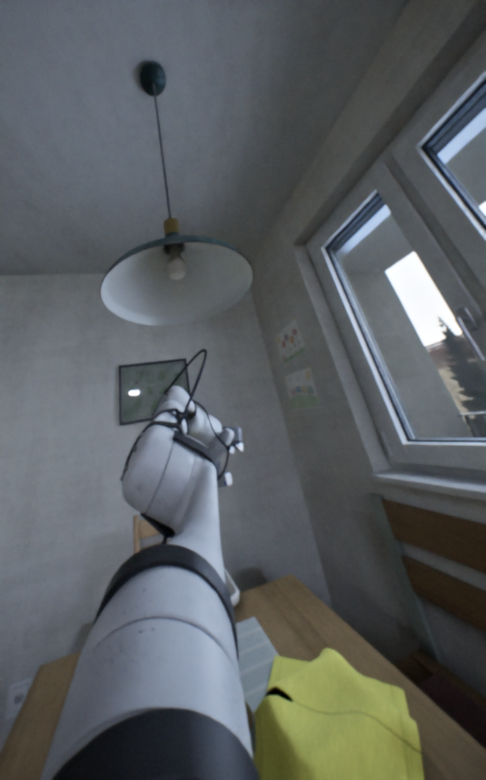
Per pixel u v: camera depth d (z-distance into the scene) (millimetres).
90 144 1108
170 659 109
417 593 902
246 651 636
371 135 1022
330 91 1074
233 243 1879
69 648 1120
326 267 1400
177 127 1103
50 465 1382
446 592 813
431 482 850
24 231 1470
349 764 374
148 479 272
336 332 1355
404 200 982
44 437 1430
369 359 1176
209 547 181
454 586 791
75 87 926
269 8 827
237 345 1918
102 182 1276
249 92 1029
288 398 1684
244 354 1898
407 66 879
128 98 982
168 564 153
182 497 272
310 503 1508
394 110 932
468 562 754
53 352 1632
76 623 1156
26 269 1765
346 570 1256
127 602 134
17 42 803
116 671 107
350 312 1277
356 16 878
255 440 1653
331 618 690
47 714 571
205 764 84
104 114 1016
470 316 796
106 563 1261
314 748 387
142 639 116
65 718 104
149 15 798
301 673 503
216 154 1242
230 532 1417
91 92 947
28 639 1108
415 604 908
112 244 1683
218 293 676
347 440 1213
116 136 1096
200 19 824
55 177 1214
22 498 1301
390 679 517
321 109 1134
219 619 137
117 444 1487
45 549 1238
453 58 813
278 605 772
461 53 804
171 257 590
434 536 840
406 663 855
